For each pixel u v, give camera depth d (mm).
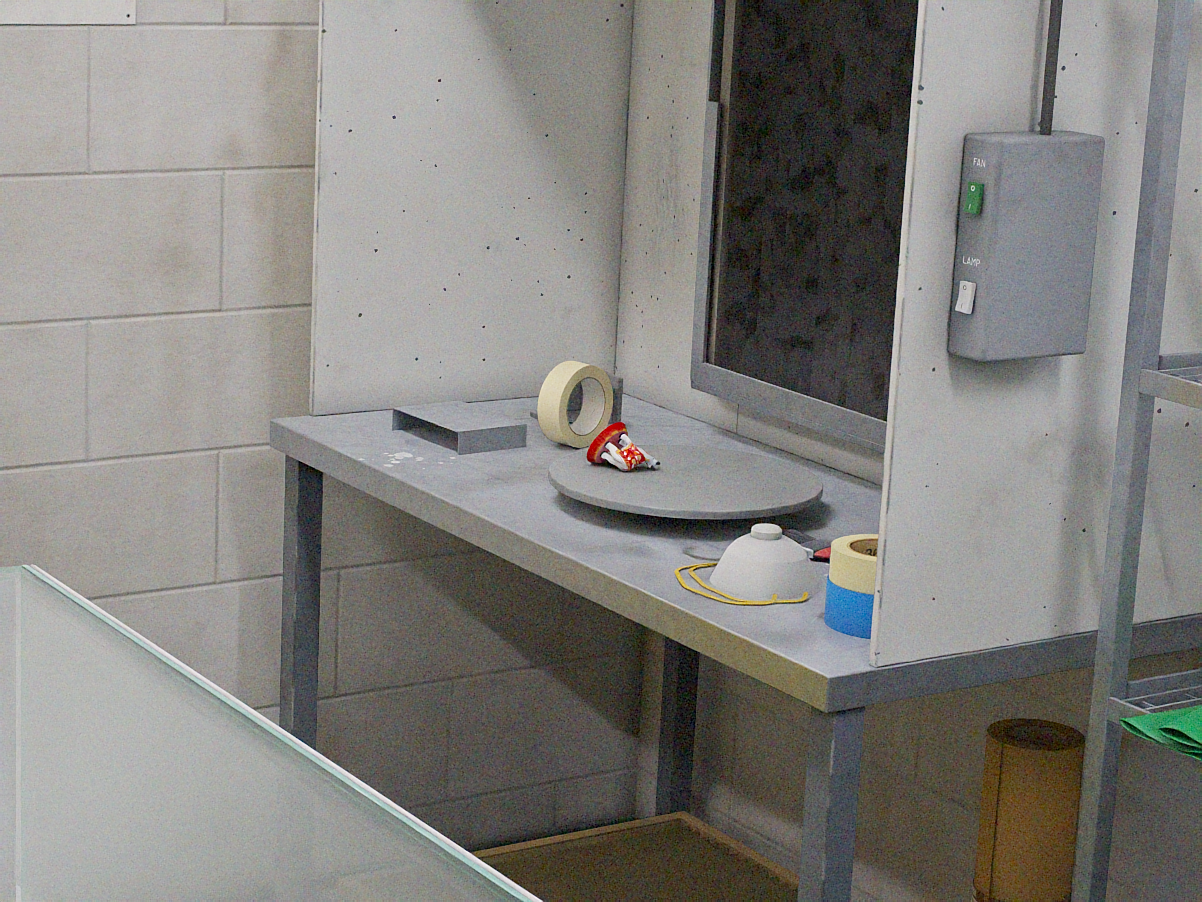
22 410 3645
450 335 3793
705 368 3663
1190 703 2718
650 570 3021
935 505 2704
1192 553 2930
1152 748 3380
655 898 3814
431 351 3781
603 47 3829
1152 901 3404
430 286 3757
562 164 3834
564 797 4305
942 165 2611
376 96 3644
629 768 4366
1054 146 2612
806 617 2871
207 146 3711
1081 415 2790
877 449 3368
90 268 3654
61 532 3716
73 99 3588
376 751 4085
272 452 3872
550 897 3803
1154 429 2854
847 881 2764
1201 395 2576
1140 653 2919
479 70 3725
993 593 2776
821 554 3087
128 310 3699
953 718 3699
